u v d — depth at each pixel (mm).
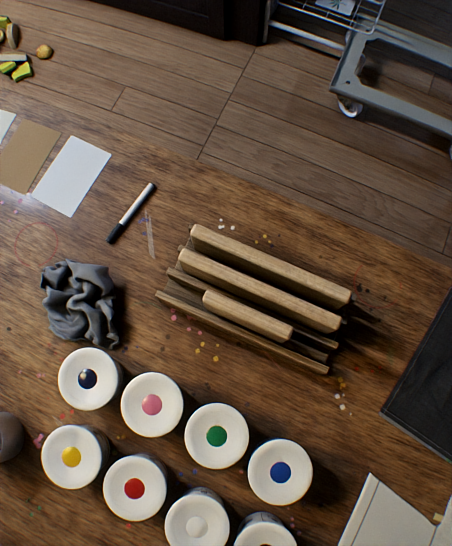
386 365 714
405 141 1681
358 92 1572
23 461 700
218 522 599
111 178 812
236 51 1808
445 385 699
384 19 1830
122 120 1749
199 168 810
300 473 611
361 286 747
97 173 815
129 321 749
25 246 788
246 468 686
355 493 669
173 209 793
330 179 1653
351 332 730
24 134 843
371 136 1691
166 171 811
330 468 680
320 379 714
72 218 797
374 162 1664
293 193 1645
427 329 725
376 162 1663
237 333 678
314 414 701
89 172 816
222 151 1697
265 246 770
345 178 1652
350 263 757
